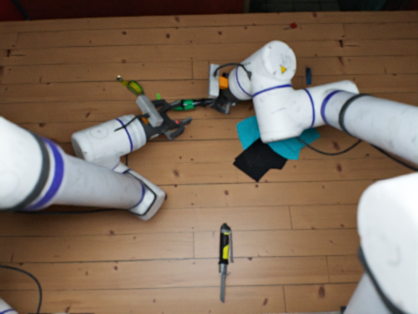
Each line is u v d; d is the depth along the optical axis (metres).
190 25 1.334
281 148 1.150
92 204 0.650
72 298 1.000
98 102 1.222
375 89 1.228
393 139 0.529
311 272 1.018
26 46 1.309
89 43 1.310
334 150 1.150
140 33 1.323
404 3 1.752
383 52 1.282
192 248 1.045
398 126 0.520
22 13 1.763
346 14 1.344
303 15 1.344
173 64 1.274
